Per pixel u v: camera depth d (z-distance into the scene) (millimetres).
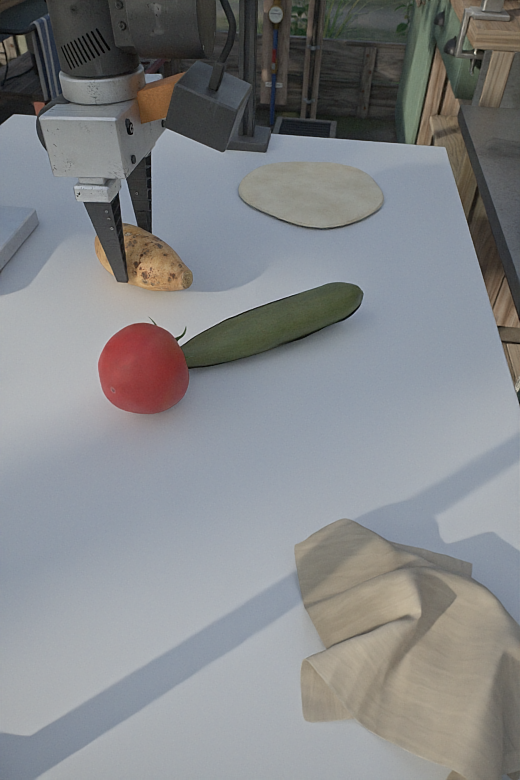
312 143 809
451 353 490
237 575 338
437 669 292
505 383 465
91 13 393
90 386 447
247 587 333
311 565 334
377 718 284
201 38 396
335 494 382
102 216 458
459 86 1620
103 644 307
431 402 447
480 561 350
